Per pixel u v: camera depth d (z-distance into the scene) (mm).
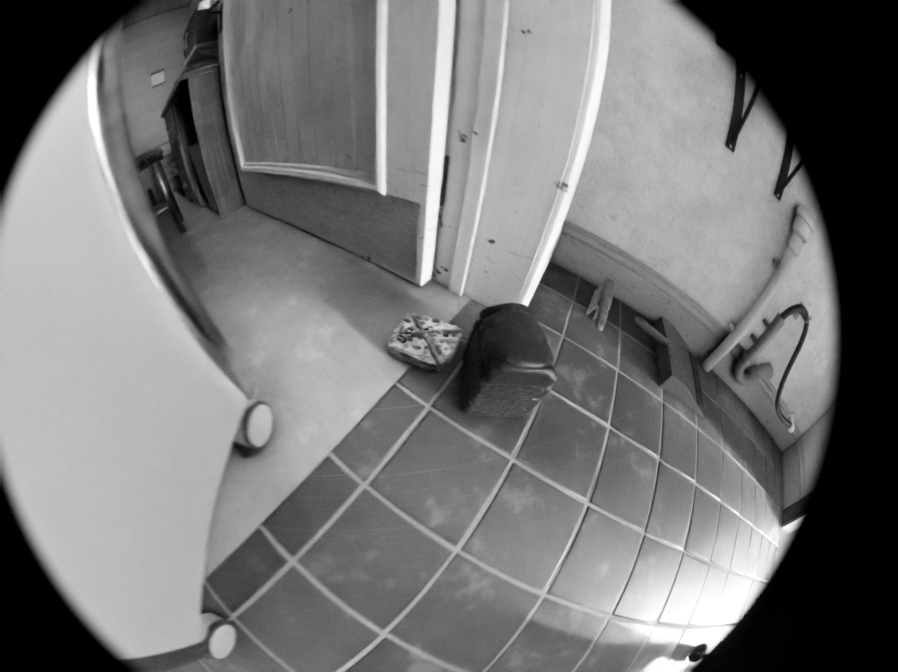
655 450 318
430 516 286
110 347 95
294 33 250
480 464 333
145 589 58
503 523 277
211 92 500
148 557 82
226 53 347
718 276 331
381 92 297
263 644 133
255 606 174
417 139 338
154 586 69
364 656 148
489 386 309
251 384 286
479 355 337
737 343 334
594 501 280
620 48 165
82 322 69
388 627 183
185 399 177
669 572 152
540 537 258
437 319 471
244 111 530
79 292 64
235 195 922
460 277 525
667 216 380
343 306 530
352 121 378
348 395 399
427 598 212
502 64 205
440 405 394
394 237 520
